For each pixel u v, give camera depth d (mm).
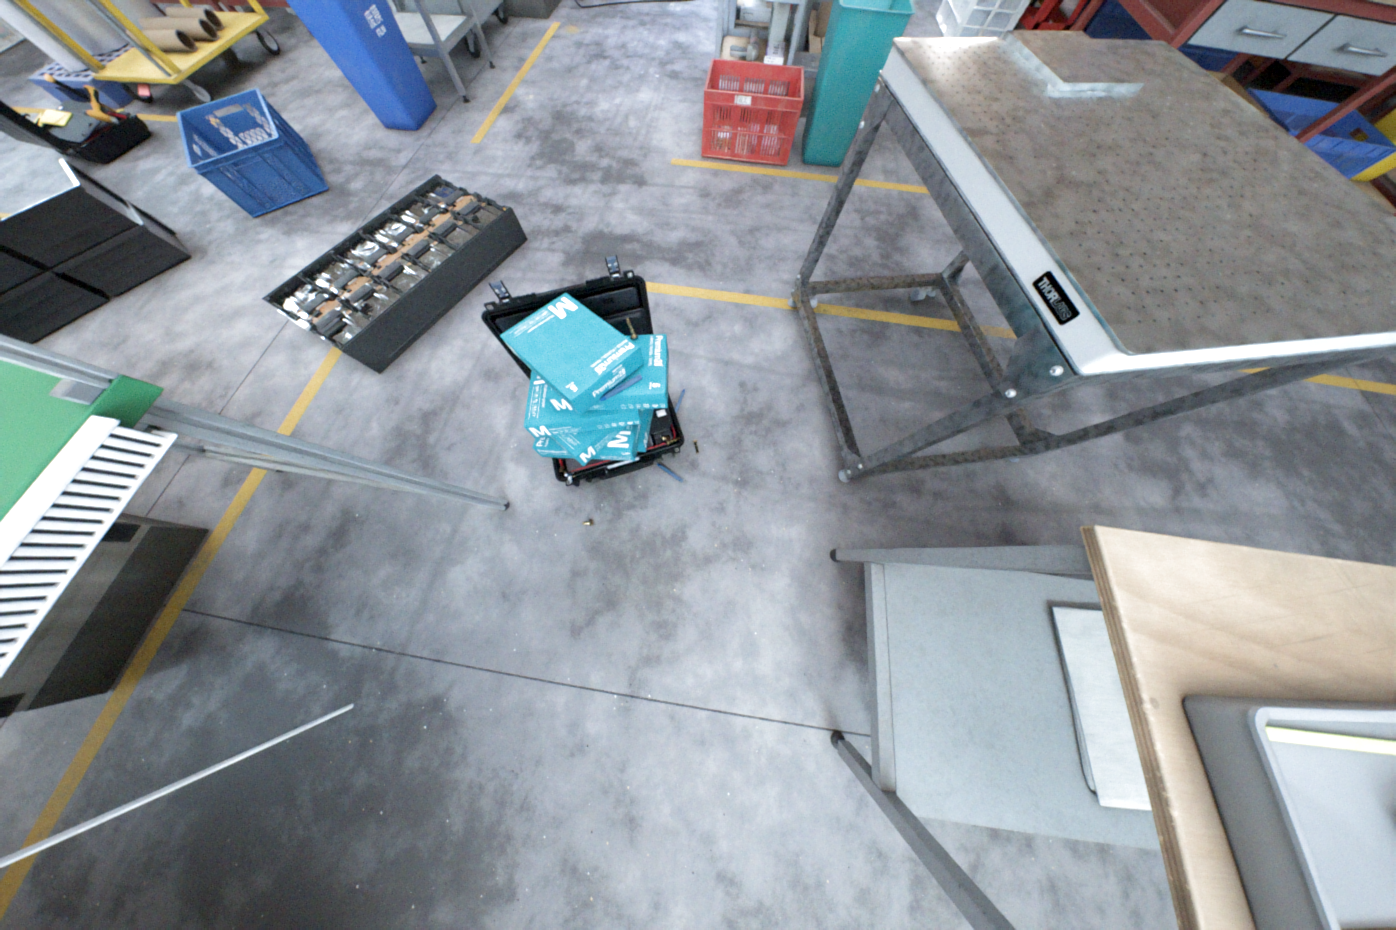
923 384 1274
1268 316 405
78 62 1855
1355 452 1187
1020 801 640
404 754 840
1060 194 489
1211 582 331
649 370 767
